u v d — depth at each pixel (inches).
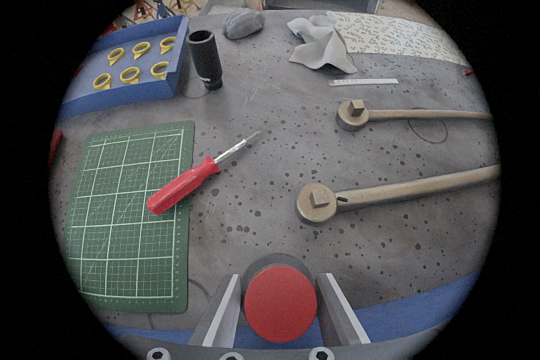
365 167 12.32
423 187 10.57
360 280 9.64
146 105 14.17
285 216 10.94
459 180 10.79
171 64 13.54
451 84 16.34
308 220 9.85
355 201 10.23
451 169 12.43
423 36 19.87
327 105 14.38
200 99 14.41
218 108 14.06
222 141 12.89
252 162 12.30
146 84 12.95
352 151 12.78
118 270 9.39
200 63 12.36
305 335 6.65
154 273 9.45
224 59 16.42
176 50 14.28
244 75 15.56
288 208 11.13
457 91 15.98
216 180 11.75
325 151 12.74
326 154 12.64
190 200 11.20
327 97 14.72
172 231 10.36
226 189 11.53
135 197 11.09
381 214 11.08
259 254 10.10
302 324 3.24
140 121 13.53
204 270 9.71
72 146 12.63
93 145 12.55
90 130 13.22
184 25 15.95
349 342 2.26
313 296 3.44
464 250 10.18
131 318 8.54
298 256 10.10
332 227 10.74
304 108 14.21
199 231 10.51
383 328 5.94
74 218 10.38
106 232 10.17
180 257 9.83
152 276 9.38
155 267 9.57
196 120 13.58
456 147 13.23
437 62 17.72
